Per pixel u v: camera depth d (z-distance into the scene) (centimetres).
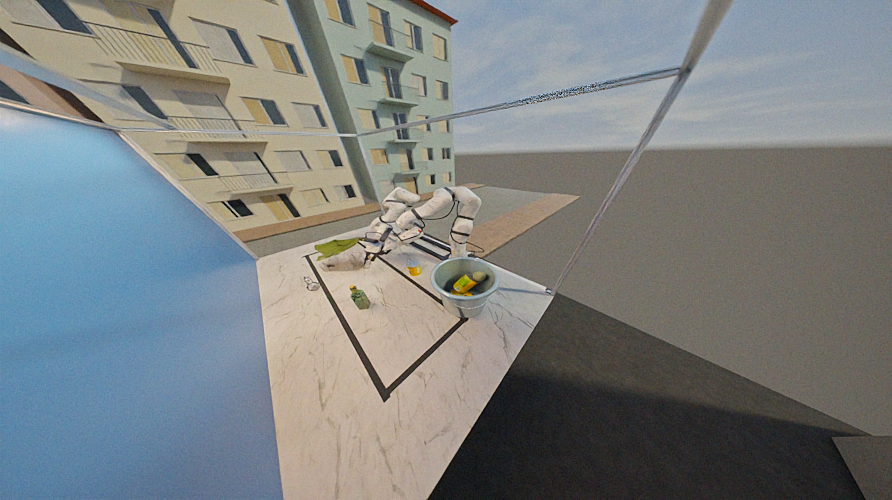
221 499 29.9
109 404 26.1
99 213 44.9
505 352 64.6
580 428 88.4
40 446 19.9
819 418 88.8
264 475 38.2
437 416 49.6
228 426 38.4
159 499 24.4
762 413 91.1
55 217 35.8
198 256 69.9
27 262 28.3
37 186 36.7
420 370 60.2
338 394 54.9
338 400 53.6
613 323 139.8
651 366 112.0
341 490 39.2
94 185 49.1
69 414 22.7
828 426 86.2
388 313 82.1
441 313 81.1
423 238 147.3
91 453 22.3
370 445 45.1
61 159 45.6
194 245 72.5
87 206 43.3
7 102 41.0
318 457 43.6
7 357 21.6
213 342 49.3
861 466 72.5
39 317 25.7
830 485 71.6
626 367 111.9
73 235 36.5
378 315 81.3
